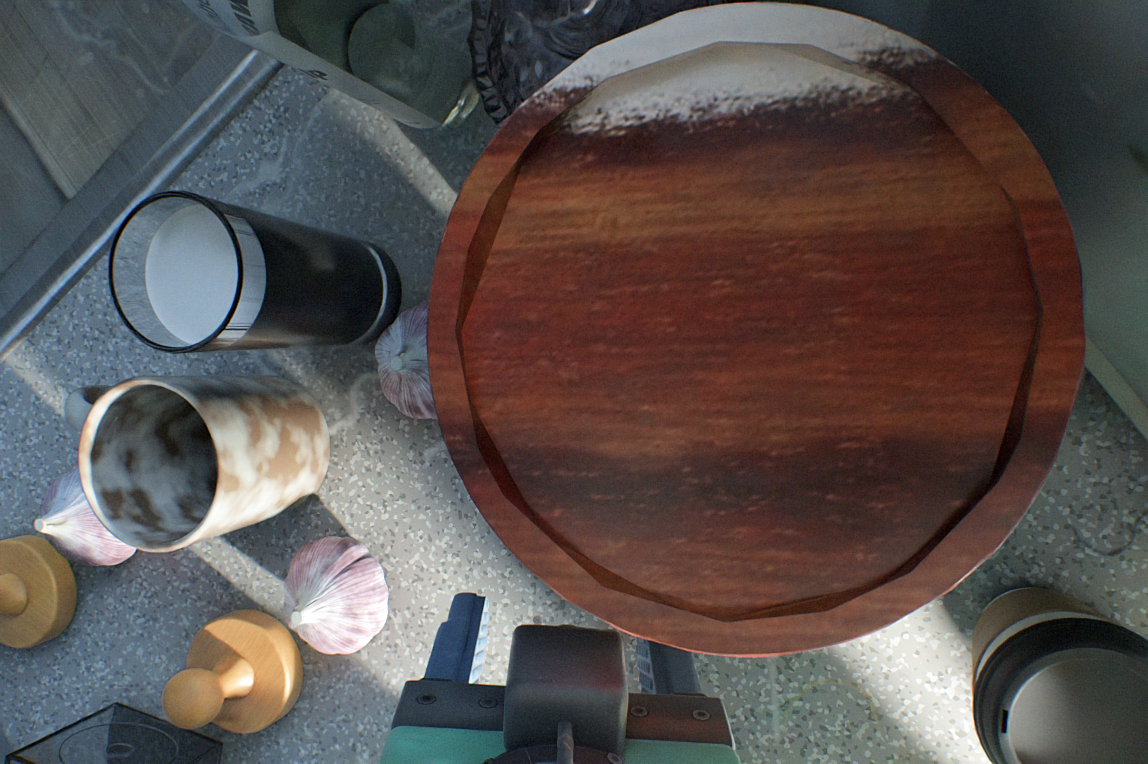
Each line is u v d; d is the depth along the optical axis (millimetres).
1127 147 216
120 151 527
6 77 763
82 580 558
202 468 506
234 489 420
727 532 181
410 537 491
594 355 187
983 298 165
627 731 210
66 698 567
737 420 179
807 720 436
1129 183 231
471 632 268
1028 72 237
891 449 171
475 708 216
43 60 751
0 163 715
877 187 169
